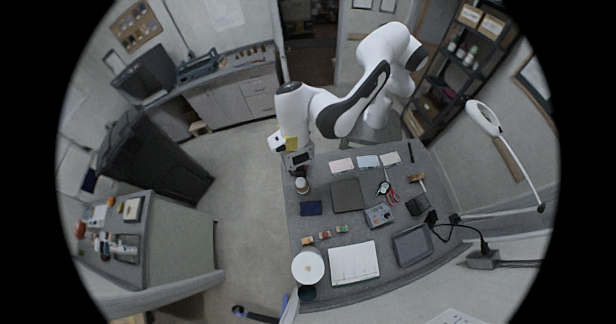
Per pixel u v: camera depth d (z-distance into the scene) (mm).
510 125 568
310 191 677
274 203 1517
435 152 1568
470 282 230
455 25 1107
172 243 760
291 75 2643
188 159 1227
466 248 423
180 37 1087
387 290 411
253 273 1192
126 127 587
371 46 281
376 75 277
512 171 593
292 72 2701
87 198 673
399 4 1115
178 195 1222
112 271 395
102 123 925
